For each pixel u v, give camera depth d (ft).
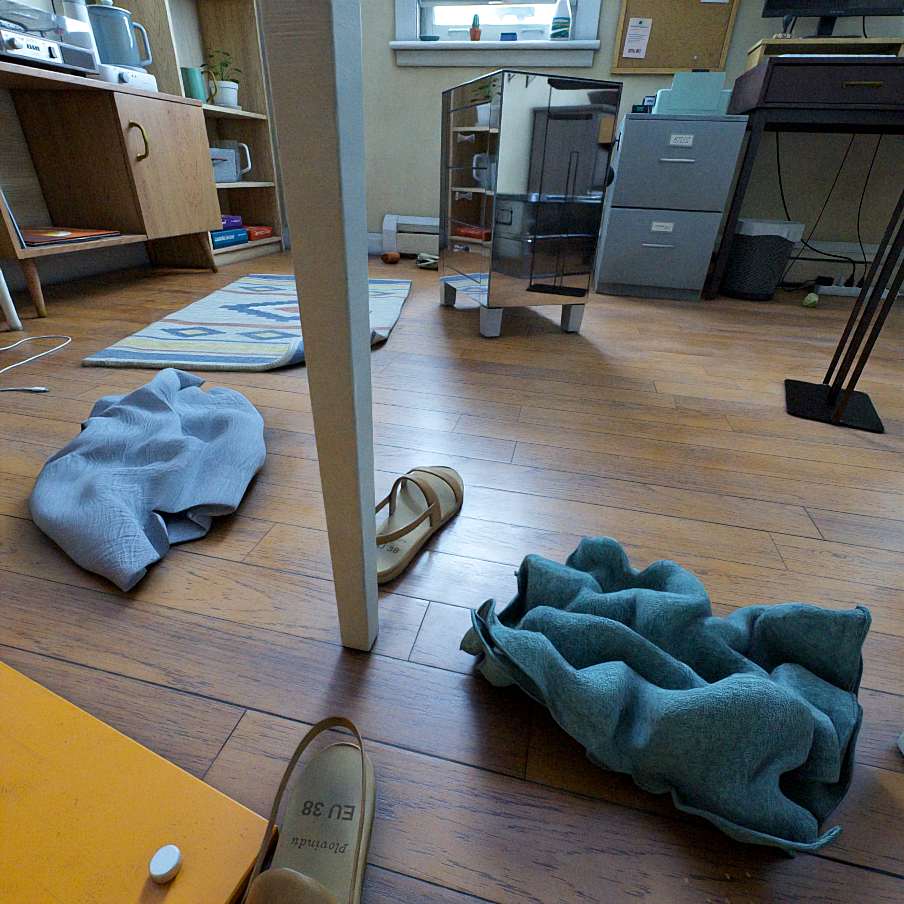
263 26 0.879
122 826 1.168
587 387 3.811
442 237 5.543
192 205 6.396
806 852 1.208
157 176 5.814
